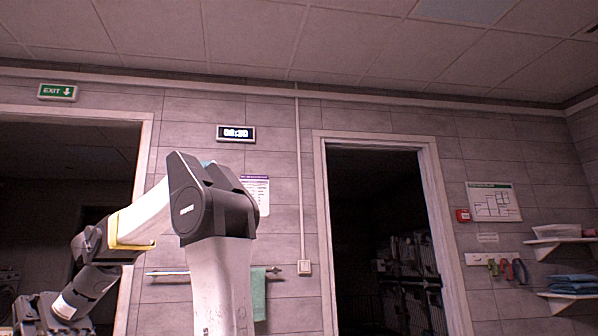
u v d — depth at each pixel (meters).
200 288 0.329
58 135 3.340
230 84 2.326
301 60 2.218
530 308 2.195
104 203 4.892
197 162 0.396
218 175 0.425
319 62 2.244
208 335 0.306
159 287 1.829
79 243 0.549
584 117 2.707
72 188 4.893
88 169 4.474
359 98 2.492
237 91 2.318
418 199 5.046
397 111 2.556
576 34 2.012
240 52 2.121
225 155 2.169
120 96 2.175
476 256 2.237
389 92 2.606
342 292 6.162
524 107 2.779
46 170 4.474
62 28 1.875
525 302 2.203
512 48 2.145
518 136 2.697
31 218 4.654
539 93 2.730
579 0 1.761
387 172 4.965
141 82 2.204
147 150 2.071
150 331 1.749
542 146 2.707
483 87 2.615
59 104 2.081
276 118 2.336
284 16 1.825
